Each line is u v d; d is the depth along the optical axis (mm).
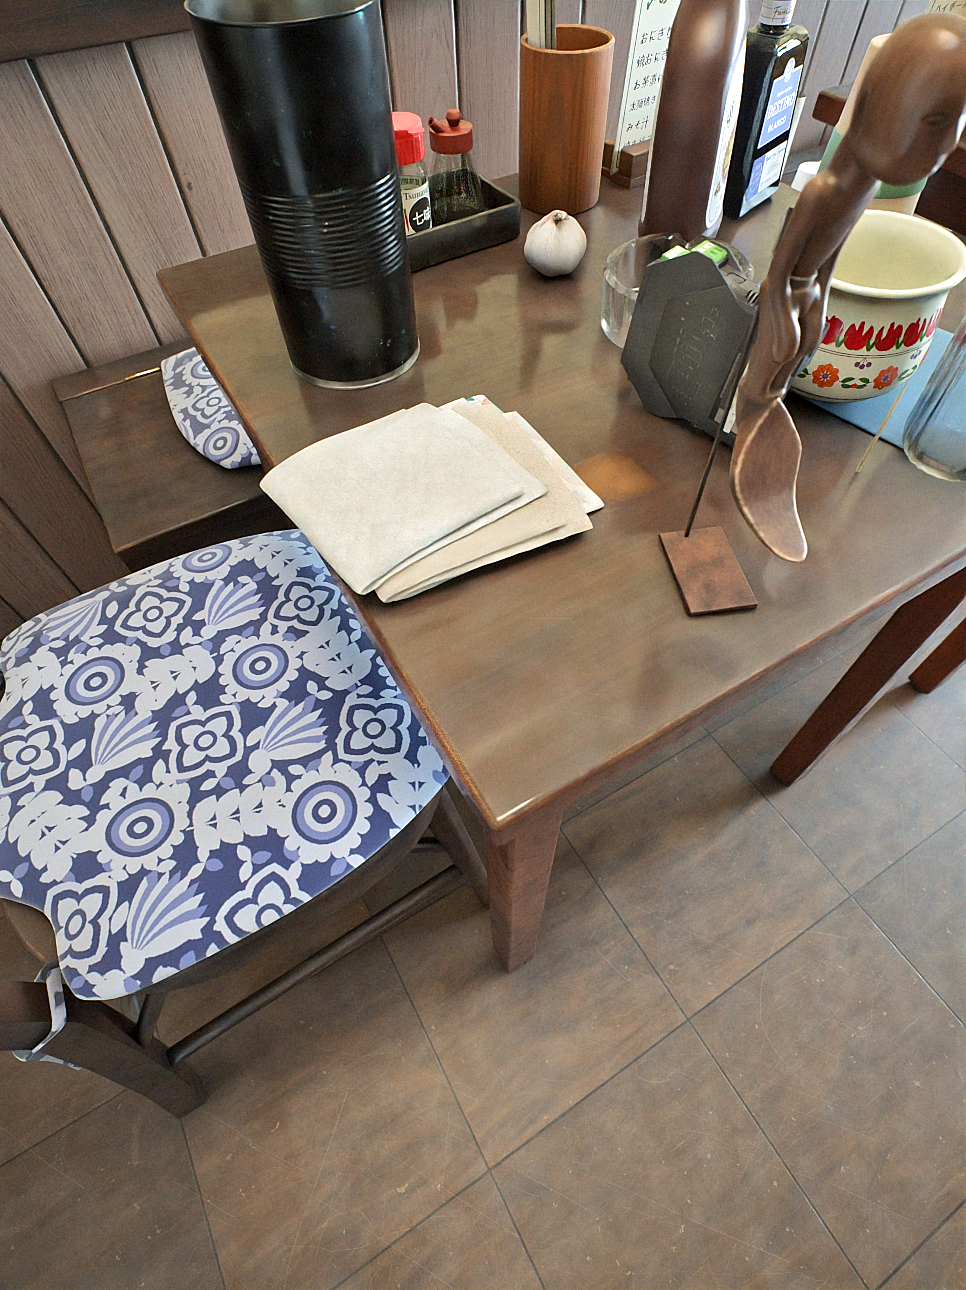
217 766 546
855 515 400
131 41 756
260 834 513
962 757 1059
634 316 421
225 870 498
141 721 572
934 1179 762
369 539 372
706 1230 740
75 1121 807
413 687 336
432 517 375
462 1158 780
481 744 317
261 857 504
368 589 358
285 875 500
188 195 887
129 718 574
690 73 464
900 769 1049
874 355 401
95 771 546
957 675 1146
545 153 592
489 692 333
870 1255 726
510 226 594
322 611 637
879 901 936
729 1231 739
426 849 677
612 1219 747
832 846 981
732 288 367
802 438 441
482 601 367
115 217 864
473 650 348
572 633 353
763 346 268
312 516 391
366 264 416
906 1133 786
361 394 477
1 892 501
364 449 418
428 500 388
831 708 851
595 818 1012
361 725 566
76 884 494
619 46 1038
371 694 583
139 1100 818
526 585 373
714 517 401
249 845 508
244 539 707
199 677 596
